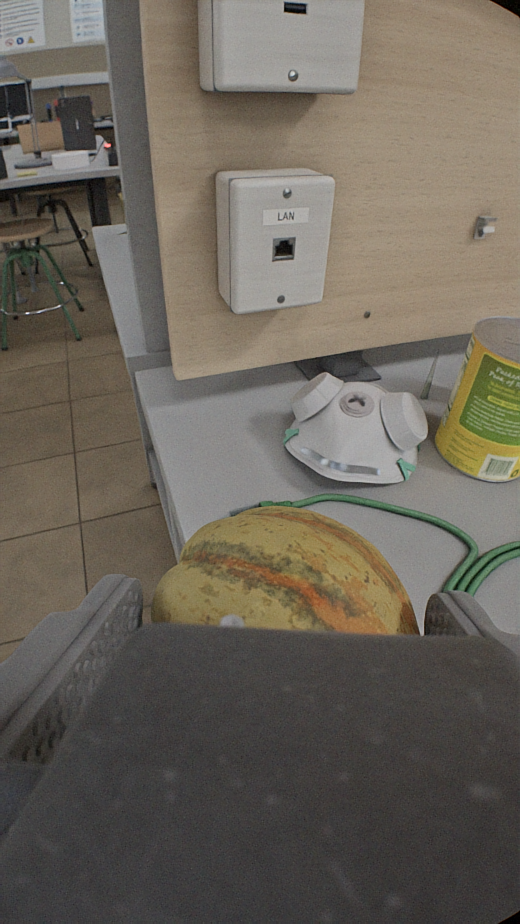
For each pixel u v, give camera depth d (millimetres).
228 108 250
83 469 1474
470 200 339
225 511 315
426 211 334
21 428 1634
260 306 299
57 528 1293
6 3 3307
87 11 3660
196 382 438
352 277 354
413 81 267
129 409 1723
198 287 319
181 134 252
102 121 3864
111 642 105
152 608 127
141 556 1222
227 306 336
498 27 249
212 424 389
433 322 411
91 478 1444
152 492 1400
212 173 272
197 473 343
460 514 314
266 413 401
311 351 389
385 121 280
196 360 358
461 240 361
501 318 323
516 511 316
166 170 263
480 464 331
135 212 419
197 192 277
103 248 815
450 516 313
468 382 312
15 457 1516
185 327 336
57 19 3626
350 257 341
